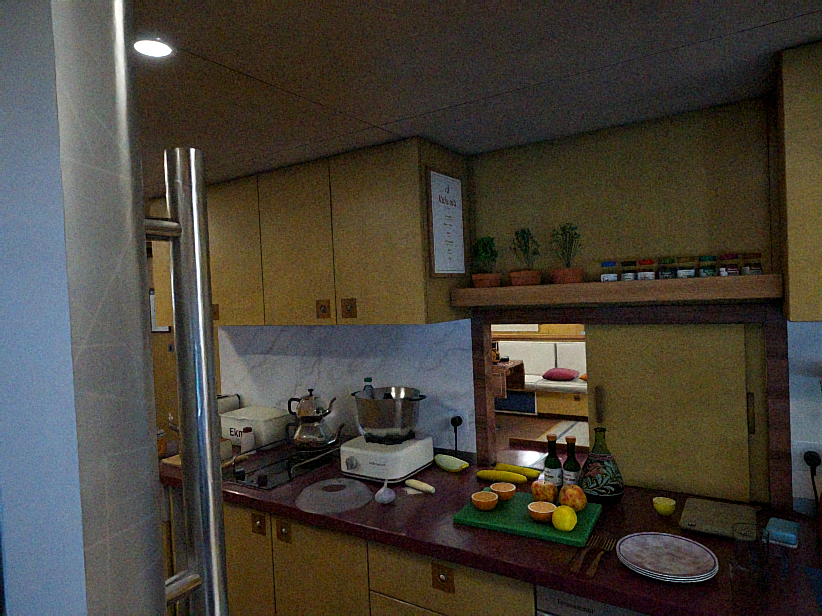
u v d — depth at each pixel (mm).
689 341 1600
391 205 1742
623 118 1608
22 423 164
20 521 163
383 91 1305
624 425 1712
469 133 1688
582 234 1754
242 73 1168
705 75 1298
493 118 1551
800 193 1156
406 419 1896
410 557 1456
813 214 1145
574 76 1267
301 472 1978
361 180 1805
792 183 1163
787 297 1208
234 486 1879
